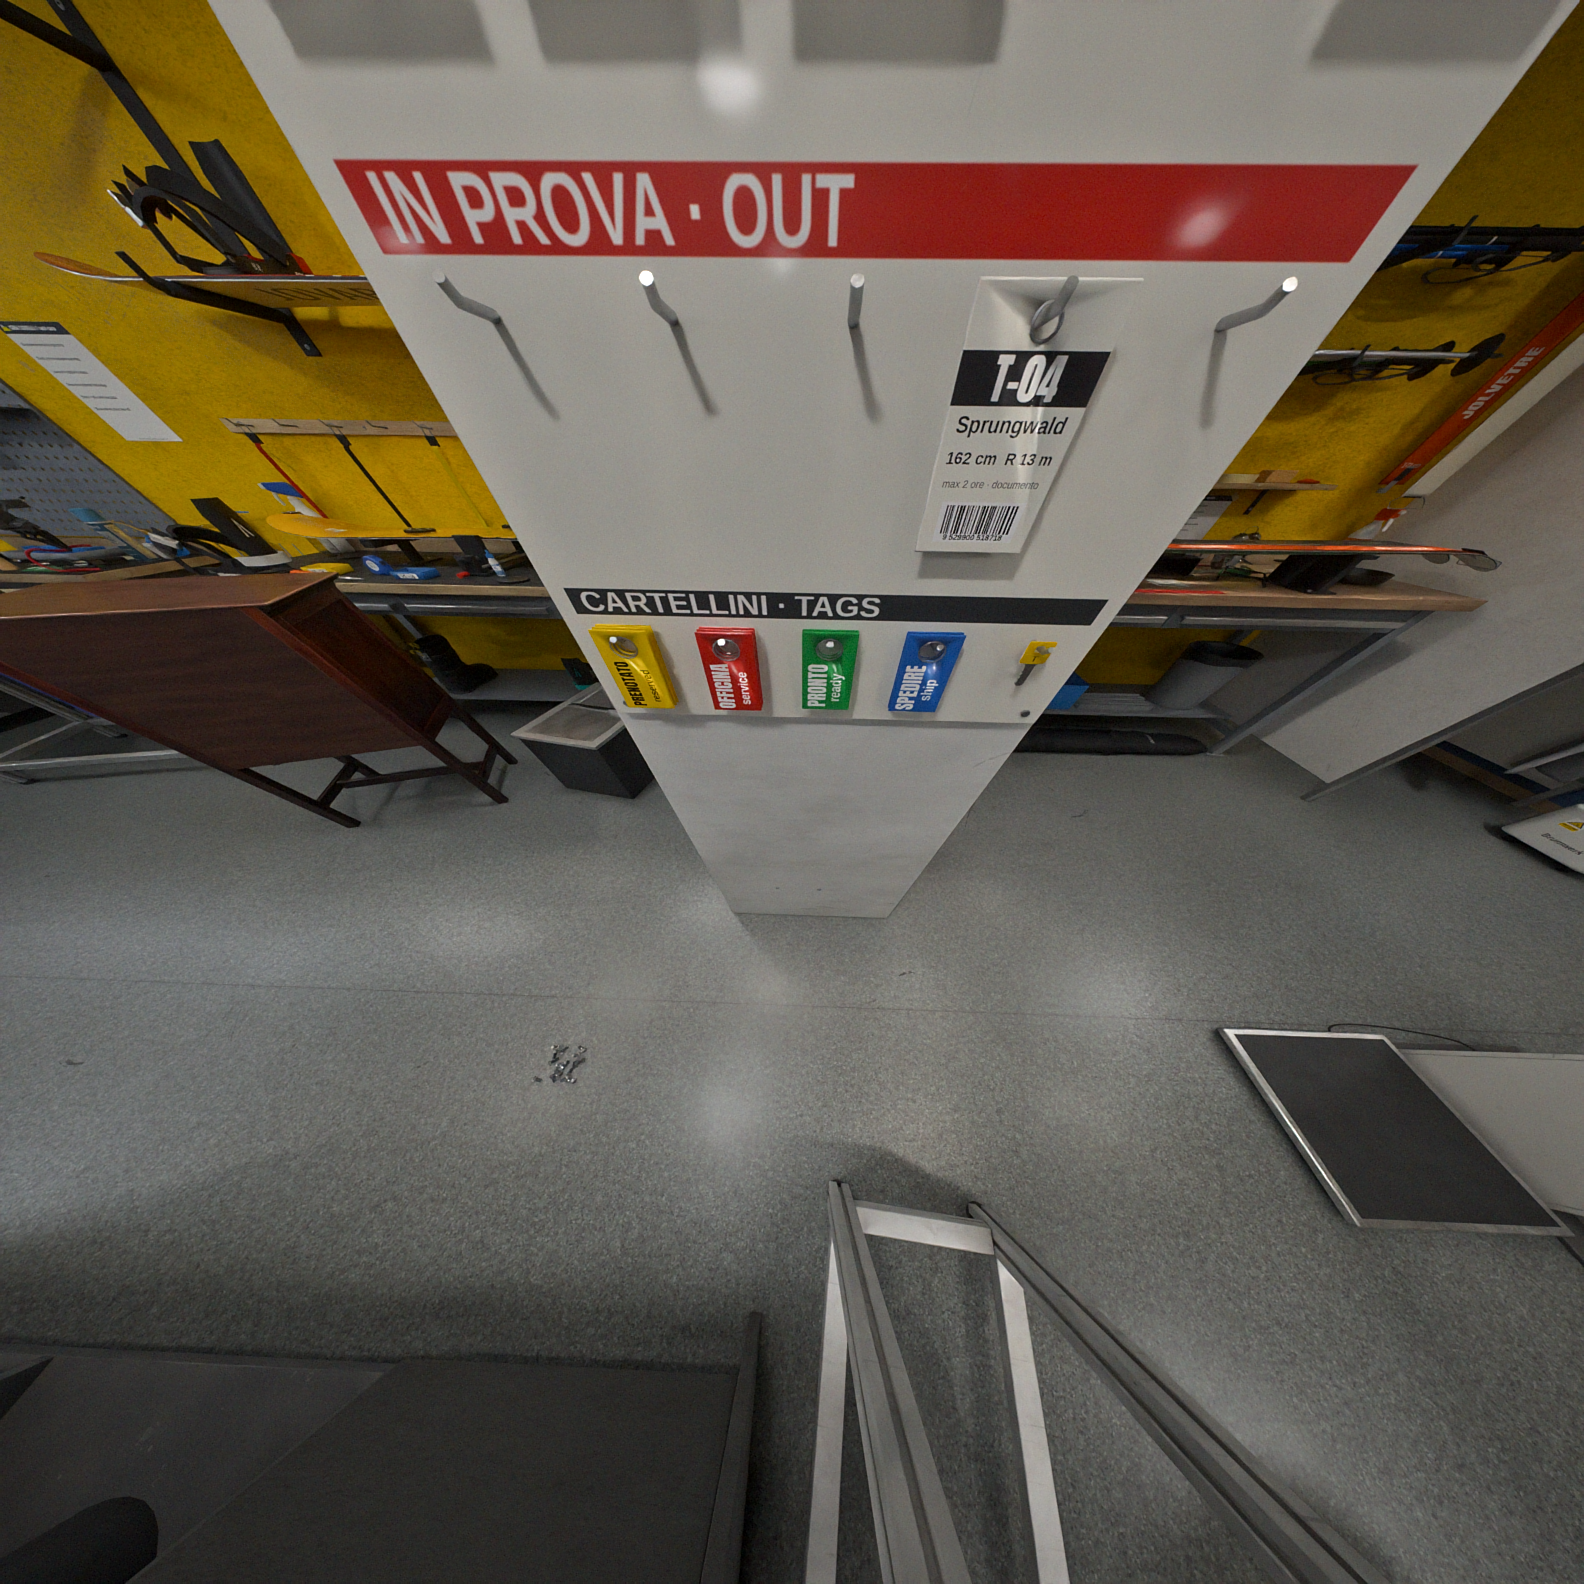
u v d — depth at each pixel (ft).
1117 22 0.437
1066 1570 1.478
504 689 6.535
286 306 3.539
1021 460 0.732
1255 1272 2.281
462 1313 2.138
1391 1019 3.335
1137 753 6.216
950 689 1.284
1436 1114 2.743
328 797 4.659
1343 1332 2.127
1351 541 4.130
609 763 4.652
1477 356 3.287
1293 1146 2.705
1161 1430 1.119
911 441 0.752
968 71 0.462
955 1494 1.781
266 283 3.070
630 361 0.673
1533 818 4.745
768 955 3.695
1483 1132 2.681
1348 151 0.496
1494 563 3.727
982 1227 2.138
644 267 0.589
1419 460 4.162
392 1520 1.259
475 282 0.606
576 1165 2.589
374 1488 1.342
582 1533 1.245
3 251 3.417
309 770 5.737
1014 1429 1.722
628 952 3.700
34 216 3.260
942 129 0.492
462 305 0.576
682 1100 2.856
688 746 1.660
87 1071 2.944
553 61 0.465
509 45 0.458
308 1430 1.728
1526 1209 2.397
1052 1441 1.880
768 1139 2.699
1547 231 2.795
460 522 5.164
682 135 0.501
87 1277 2.215
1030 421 0.685
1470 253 3.088
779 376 0.683
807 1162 2.614
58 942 3.706
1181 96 0.470
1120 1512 1.755
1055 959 3.700
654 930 3.875
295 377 4.036
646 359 0.670
